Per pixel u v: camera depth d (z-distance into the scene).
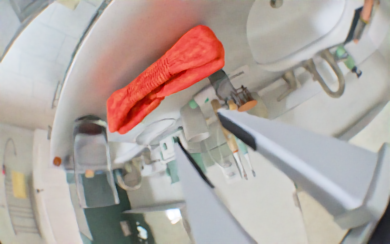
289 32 0.369
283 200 0.418
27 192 0.649
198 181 0.057
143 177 0.801
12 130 0.729
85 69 0.175
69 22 0.531
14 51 0.296
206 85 0.347
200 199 0.050
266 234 0.409
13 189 0.434
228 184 0.545
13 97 0.550
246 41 0.245
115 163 0.718
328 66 0.381
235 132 0.081
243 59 0.295
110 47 0.166
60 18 0.456
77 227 1.047
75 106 0.232
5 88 0.392
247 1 0.161
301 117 0.445
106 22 0.129
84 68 0.173
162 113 0.399
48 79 0.778
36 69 0.608
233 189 0.529
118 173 0.804
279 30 0.386
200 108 0.414
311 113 0.425
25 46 0.373
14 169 0.604
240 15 0.185
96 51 0.160
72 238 0.868
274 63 0.374
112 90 0.246
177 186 0.667
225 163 0.564
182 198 0.639
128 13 0.133
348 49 0.318
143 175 0.775
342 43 0.300
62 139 0.307
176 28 0.182
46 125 1.217
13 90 0.507
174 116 0.440
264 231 0.418
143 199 0.775
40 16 0.315
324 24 0.281
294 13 0.340
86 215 0.527
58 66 0.757
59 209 0.970
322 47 0.311
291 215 0.383
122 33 0.156
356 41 0.238
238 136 0.080
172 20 0.167
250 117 0.071
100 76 0.204
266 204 0.448
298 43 0.352
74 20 0.545
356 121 0.307
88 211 0.554
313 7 0.283
